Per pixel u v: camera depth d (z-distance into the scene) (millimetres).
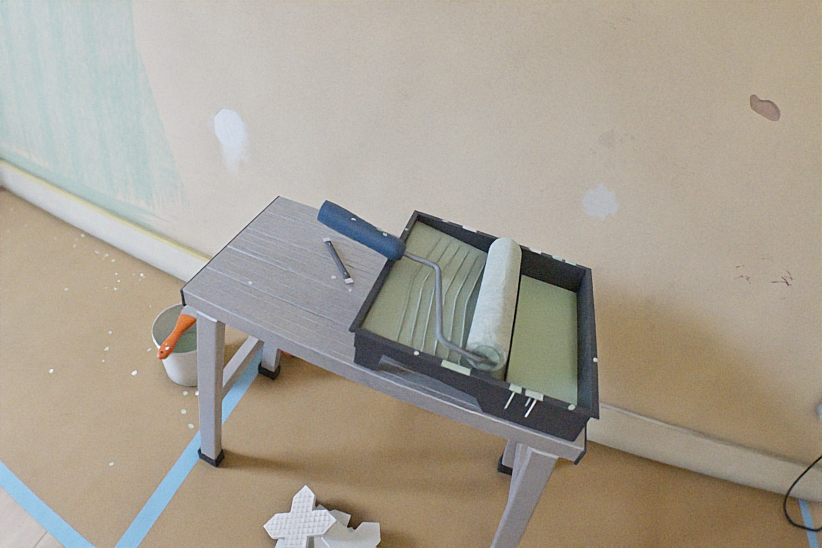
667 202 751
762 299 745
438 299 583
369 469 962
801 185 626
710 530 844
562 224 855
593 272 875
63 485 796
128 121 1171
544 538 851
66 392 979
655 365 912
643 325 881
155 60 1039
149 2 966
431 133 874
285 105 965
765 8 540
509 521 618
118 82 1120
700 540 826
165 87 1066
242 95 993
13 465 796
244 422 1016
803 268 682
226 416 1020
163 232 1329
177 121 1102
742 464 914
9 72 1302
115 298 1262
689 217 745
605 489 949
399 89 856
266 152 1042
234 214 1174
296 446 986
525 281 729
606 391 995
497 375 562
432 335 579
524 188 853
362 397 1121
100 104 1186
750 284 744
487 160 856
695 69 633
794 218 655
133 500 812
